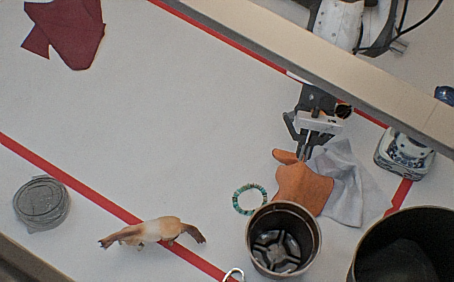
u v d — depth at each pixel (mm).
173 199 1537
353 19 1209
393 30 1298
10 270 495
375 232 1287
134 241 1387
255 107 1630
